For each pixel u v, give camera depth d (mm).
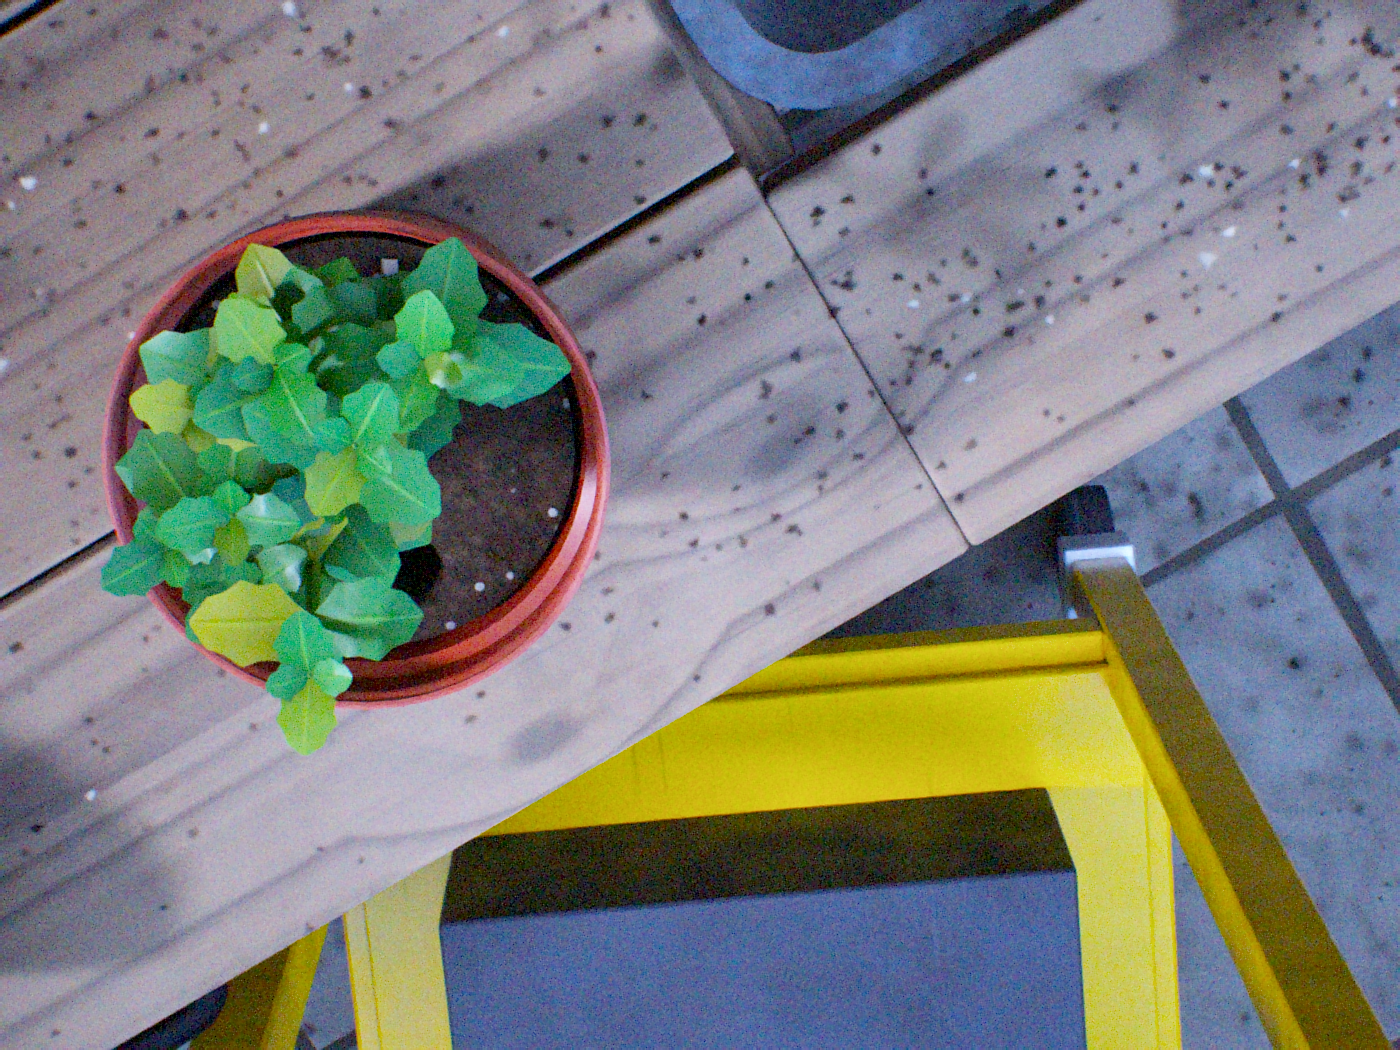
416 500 480
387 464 464
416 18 610
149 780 652
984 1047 1285
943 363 631
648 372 630
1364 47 615
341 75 613
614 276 625
